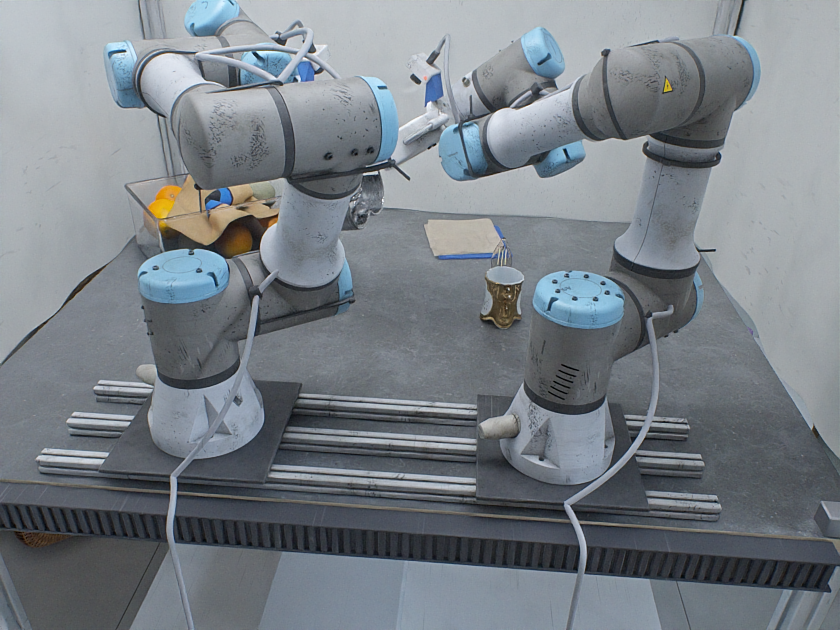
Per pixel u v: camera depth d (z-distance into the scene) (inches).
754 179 44.20
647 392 37.26
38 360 38.08
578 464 29.14
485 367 38.82
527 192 57.28
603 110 23.75
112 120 48.36
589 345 26.88
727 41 25.29
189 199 48.01
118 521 29.52
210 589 57.30
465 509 29.62
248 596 56.83
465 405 34.48
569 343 26.90
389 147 23.87
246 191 49.81
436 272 48.71
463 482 29.91
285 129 21.56
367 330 41.80
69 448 32.12
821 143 36.43
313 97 22.12
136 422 32.24
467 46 51.62
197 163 20.99
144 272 27.71
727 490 31.08
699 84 23.67
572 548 28.48
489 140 28.84
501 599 57.33
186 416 29.56
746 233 45.15
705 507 29.07
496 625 55.23
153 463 29.94
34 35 39.16
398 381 37.43
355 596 51.99
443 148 30.41
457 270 49.08
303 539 29.33
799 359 37.30
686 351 40.88
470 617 55.78
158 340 28.32
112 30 47.57
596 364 27.48
